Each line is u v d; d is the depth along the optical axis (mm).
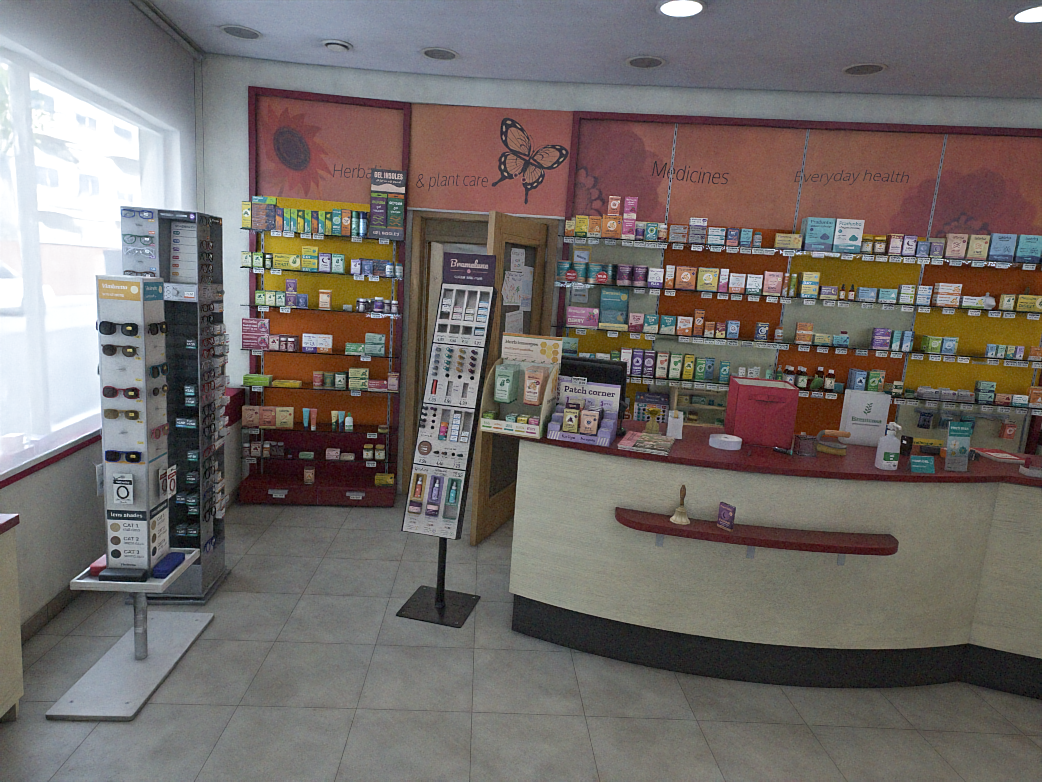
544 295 4732
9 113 2553
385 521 4522
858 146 4368
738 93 4379
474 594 3580
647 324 4455
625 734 2559
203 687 2672
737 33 3434
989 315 4210
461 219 4713
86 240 3130
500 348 4205
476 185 4624
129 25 3468
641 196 4547
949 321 4489
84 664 2775
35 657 2803
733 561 2855
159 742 2363
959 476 2802
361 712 2582
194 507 3208
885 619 2907
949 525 2880
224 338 3356
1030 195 4319
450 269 3336
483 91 4514
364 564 3851
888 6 3022
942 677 3057
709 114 4417
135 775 2211
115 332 2499
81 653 2848
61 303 2947
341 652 2968
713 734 2597
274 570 3705
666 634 2976
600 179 4555
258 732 2440
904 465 2920
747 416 3073
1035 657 2980
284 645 2994
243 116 4488
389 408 4950
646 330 4462
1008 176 4313
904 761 2531
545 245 4669
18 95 2602
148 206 3767
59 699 2523
